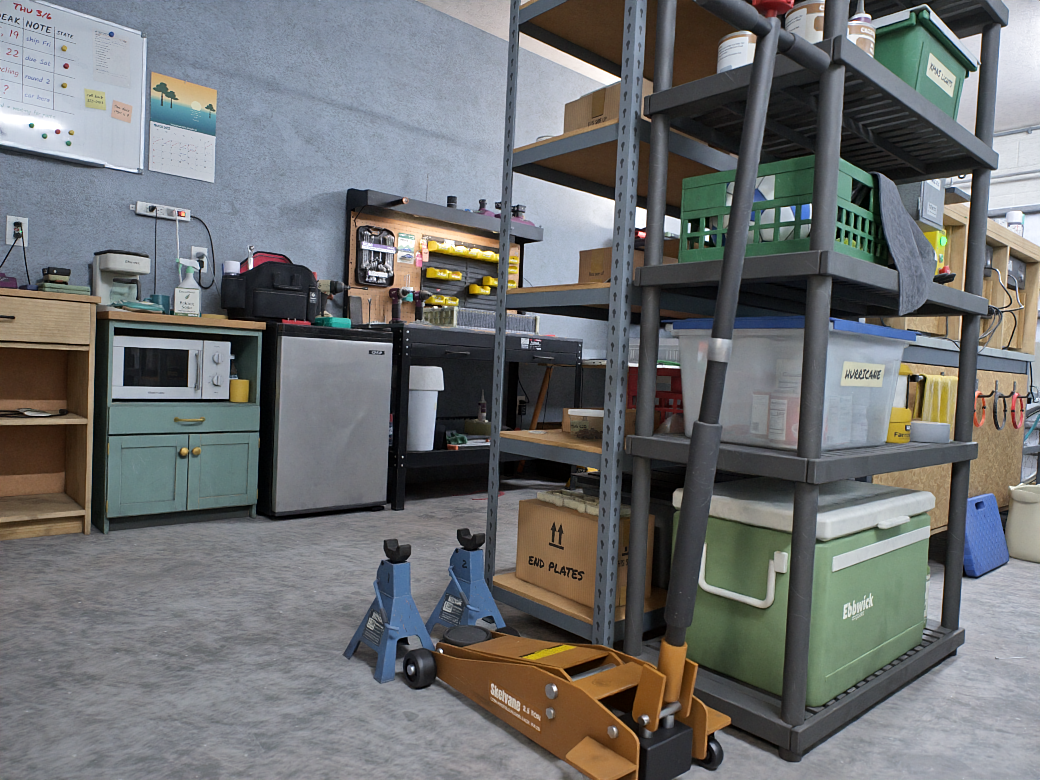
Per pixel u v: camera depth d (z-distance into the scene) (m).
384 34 3.917
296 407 3.066
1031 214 5.464
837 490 1.741
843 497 1.640
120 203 3.119
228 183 3.415
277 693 1.515
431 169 4.169
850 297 1.692
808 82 1.453
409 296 3.981
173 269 3.276
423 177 4.136
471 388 4.458
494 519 1.973
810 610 1.335
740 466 1.410
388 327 3.477
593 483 2.106
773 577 1.451
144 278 3.199
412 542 2.828
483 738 1.372
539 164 2.034
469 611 1.778
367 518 3.216
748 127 1.086
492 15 4.166
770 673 1.469
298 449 3.083
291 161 3.613
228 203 3.421
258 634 1.829
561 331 4.950
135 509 2.783
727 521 1.556
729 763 1.325
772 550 1.469
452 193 4.277
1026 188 5.535
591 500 1.959
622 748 1.160
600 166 2.025
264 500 3.121
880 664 1.609
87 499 2.707
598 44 2.105
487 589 1.837
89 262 3.054
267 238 3.555
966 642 2.010
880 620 1.594
